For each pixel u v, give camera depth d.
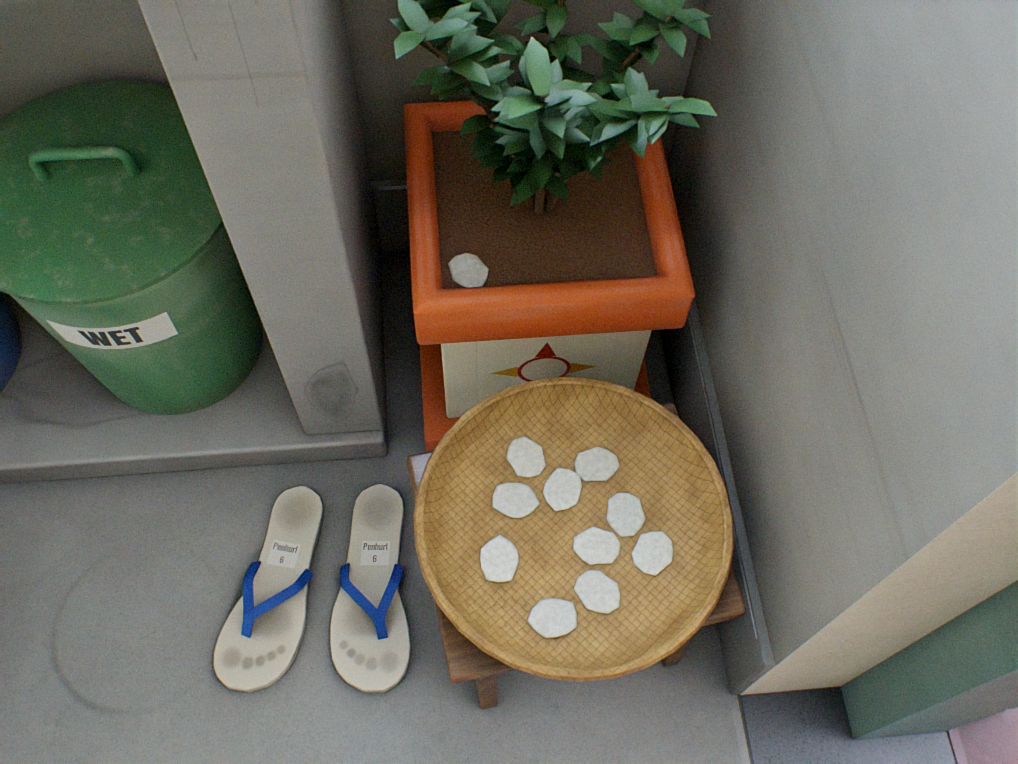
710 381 1.136
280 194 0.801
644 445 1.016
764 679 1.039
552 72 0.802
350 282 0.923
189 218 0.957
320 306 0.953
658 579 0.948
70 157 0.942
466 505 0.981
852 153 0.716
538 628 0.919
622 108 0.813
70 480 1.226
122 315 0.971
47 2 0.988
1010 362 0.533
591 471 0.997
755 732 1.095
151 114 1.018
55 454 1.189
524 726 1.093
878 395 0.700
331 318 0.974
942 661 0.875
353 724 1.091
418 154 1.054
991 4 0.528
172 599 1.155
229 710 1.095
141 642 1.130
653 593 0.941
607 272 1.013
